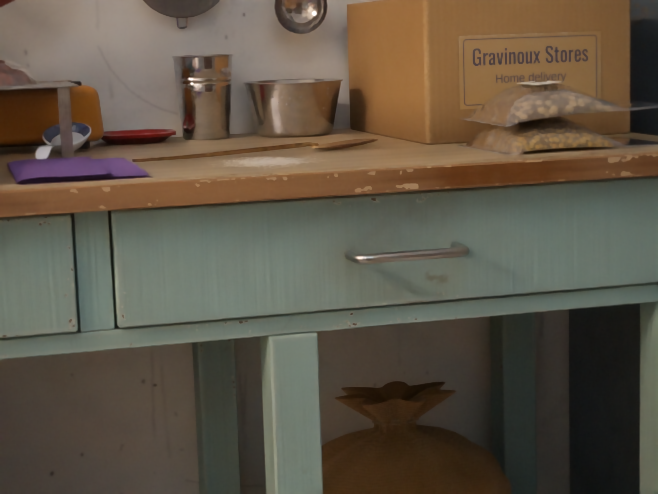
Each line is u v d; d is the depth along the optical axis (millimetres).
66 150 1388
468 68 1414
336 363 1750
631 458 1662
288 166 1233
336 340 1746
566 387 1839
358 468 1556
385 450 1571
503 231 1267
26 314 1165
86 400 1674
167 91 1647
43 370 1656
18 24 1592
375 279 1242
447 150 1342
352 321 1250
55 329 1174
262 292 1216
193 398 1709
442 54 1405
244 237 1205
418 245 1248
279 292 1220
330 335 1743
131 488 1704
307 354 1238
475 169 1225
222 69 1569
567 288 1292
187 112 1576
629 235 1301
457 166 1220
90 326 1189
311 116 1567
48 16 1599
